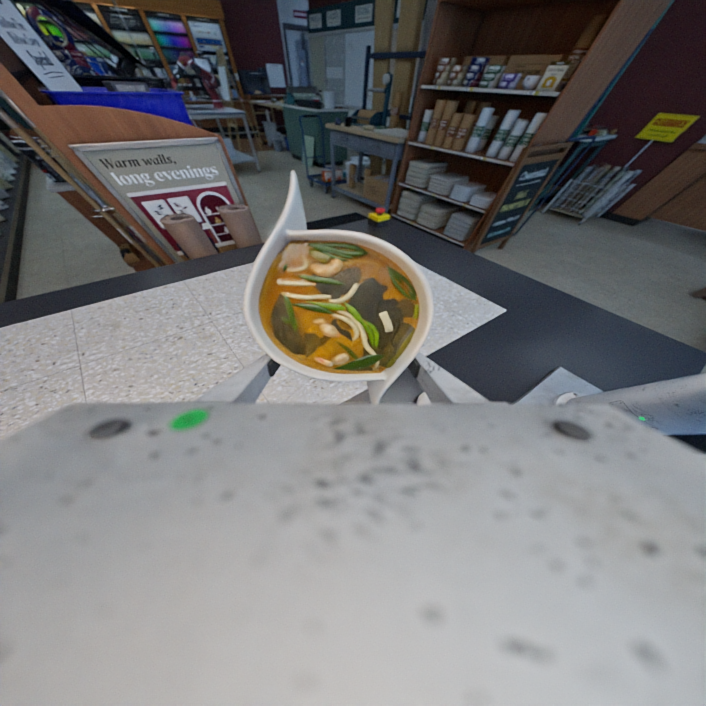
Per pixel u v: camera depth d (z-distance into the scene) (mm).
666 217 2725
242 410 51
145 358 502
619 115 2539
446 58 1574
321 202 3190
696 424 277
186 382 466
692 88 2161
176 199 808
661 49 2161
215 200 871
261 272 102
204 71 3094
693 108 2212
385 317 118
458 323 603
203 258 779
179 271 724
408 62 2103
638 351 557
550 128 1443
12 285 1759
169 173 742
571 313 644
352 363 125
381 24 2068
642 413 318
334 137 2629
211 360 503
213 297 644
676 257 2423
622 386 490
